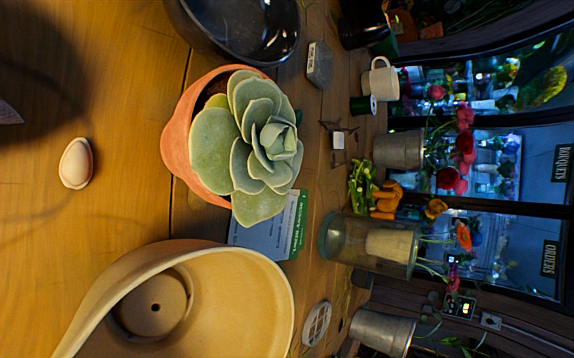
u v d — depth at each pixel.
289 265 0.343
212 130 0.110
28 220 0.103
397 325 0.558
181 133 0.110
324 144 0.401
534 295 1.242
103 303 0.067
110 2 0.124
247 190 0.126
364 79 0.524
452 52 1.616
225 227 0.241
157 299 0.167
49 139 0.109
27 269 0.104
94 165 0.137
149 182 0.174
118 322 0.145
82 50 0.116
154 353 0.158
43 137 0.106
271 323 0.175
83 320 0.069
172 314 0.177
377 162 0.641
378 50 0.604
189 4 0.169
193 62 0.192
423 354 3.484
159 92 0.172
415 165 0.560
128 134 0.156
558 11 1.269
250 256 0.139
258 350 0.173
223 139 0.116
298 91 0.328
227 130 0.119
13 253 0.100
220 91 0.131
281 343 0.167
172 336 0.183
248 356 0.173
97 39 0.122
